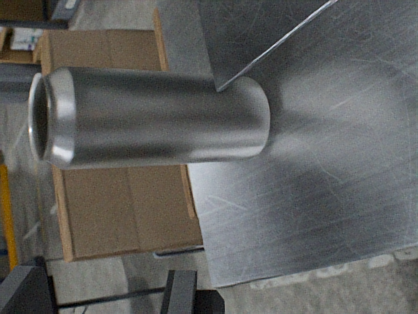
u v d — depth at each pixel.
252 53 0.223
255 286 1.681
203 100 0.324
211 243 0.438
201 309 0.106
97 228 1.117
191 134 0.320
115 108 0.288
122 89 0.294
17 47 3.975
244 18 0.227
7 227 5.726
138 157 0.311
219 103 0.330
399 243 0.268
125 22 2.589
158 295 2.335
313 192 0.328
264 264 0.374
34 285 0.114
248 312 1.718
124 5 2.601
